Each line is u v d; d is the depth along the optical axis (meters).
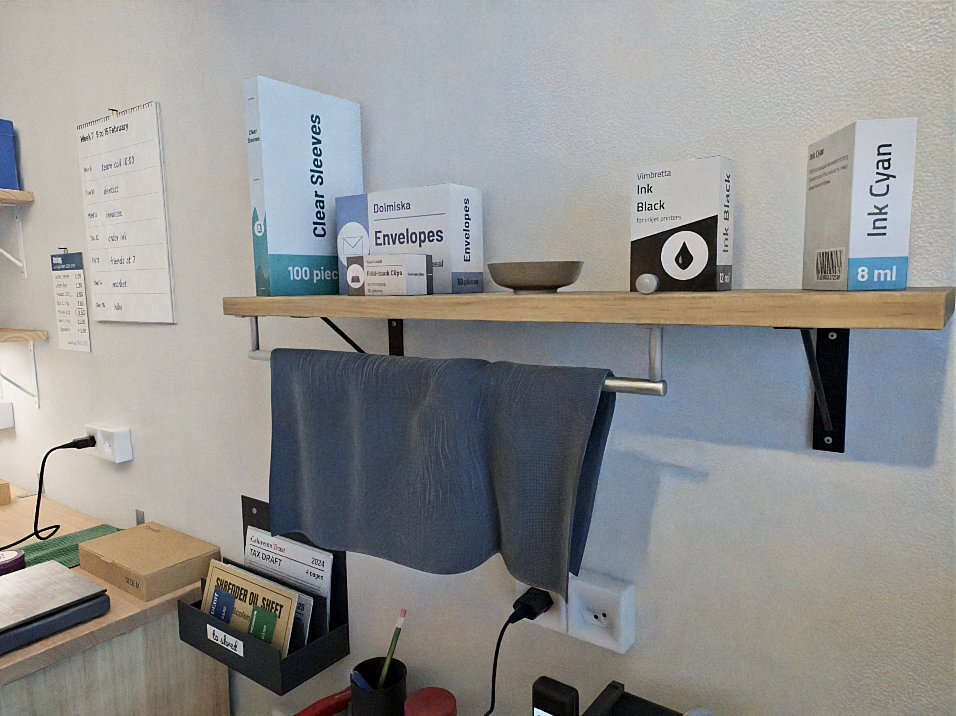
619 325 0.676
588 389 0.497
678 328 0.639
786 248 0.575
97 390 1.406
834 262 0.440
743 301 0.410
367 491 0.638
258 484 1.090
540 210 0.718
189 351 1.175
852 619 0.575
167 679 1.075
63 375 1.498
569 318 0.484
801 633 0.601
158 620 1.057
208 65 1.052
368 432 0.634
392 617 0.927
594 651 0.734
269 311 0.699
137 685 1.037
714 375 0.623
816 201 0.469
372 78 0.846
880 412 0.546
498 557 0.802
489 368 0.558
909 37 0.511
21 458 1.696
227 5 1.007
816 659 0.596
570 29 0.676
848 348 0.552
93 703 0.987
